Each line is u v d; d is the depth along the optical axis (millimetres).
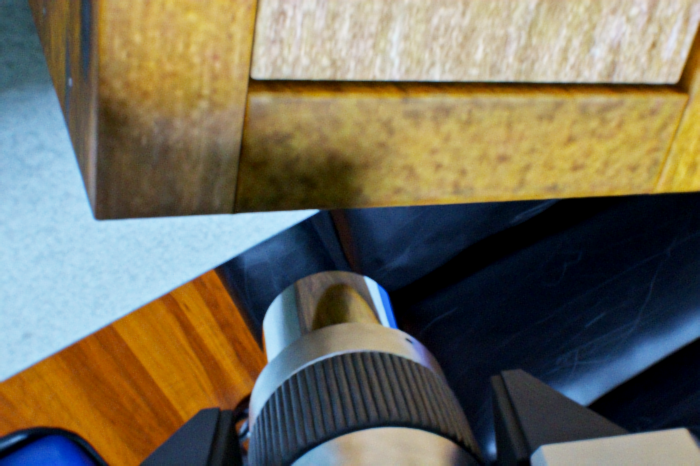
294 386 159
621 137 232
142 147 183
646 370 715
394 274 794
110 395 1398
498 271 770
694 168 249
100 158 182
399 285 806
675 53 229
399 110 202
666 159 244
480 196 225
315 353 166
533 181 229
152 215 193
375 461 134
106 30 168
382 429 142
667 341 716
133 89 176
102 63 172
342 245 798
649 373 714
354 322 183
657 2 219
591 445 122
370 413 145
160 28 172
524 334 725
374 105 199
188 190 193
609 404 695
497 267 776
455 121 210
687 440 120
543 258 768
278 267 509
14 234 384
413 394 153
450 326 747
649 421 674
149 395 1427
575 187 235
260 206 202
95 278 410
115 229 401
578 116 223
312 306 191
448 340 740
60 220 388
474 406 711
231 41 179
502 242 873
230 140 190
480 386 712
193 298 1360
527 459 130
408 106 202
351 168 206
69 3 203
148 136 183
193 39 175
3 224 380
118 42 170
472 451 149
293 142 196
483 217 794
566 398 141
